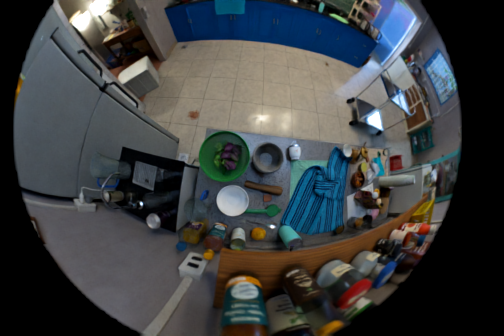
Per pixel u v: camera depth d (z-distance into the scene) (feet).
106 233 0.845
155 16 4.650
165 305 0.278
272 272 0.552
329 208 1.907
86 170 1.279
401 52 4.070
